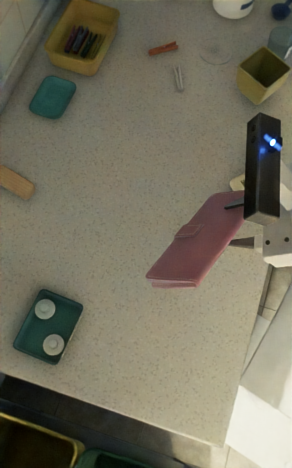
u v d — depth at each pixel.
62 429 1.255
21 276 0.962
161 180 1.053
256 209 0.510
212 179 1.057
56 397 1.728
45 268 0.970
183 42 1.201
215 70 1.171
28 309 0.938
